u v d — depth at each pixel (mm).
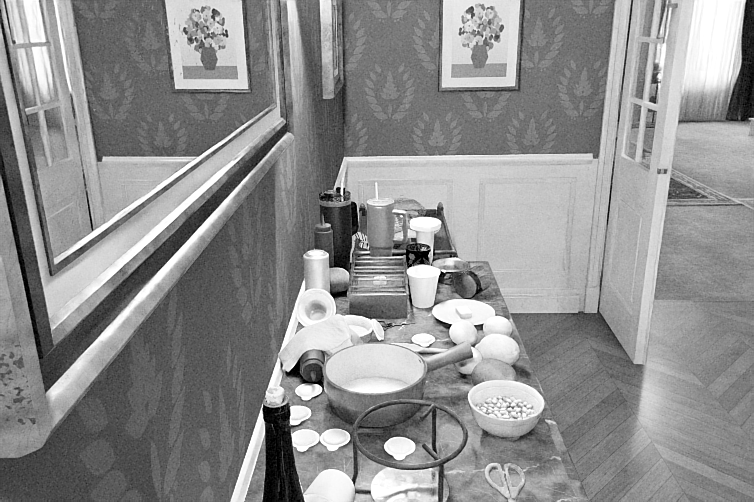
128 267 569
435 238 3080
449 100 3638
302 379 1407
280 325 1539
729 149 8864
